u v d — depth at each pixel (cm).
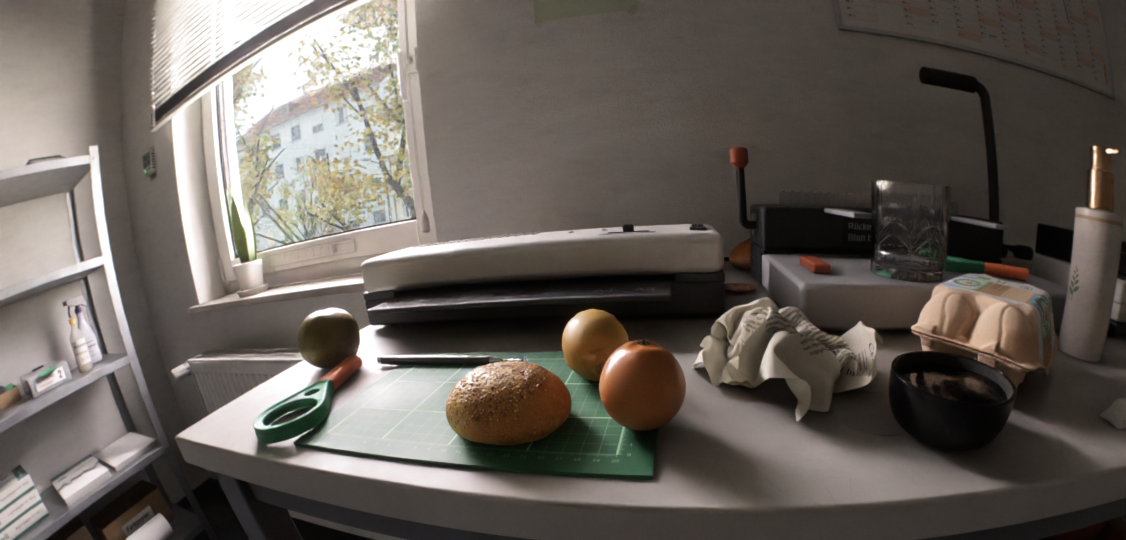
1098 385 20.3
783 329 25.7
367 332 53.5
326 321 38.4
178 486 145.7
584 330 30.1
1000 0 45.9
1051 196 59.2
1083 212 21.9
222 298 125.7
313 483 24.0
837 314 36.4
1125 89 39.2
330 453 25.3
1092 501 13.4
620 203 85.0
